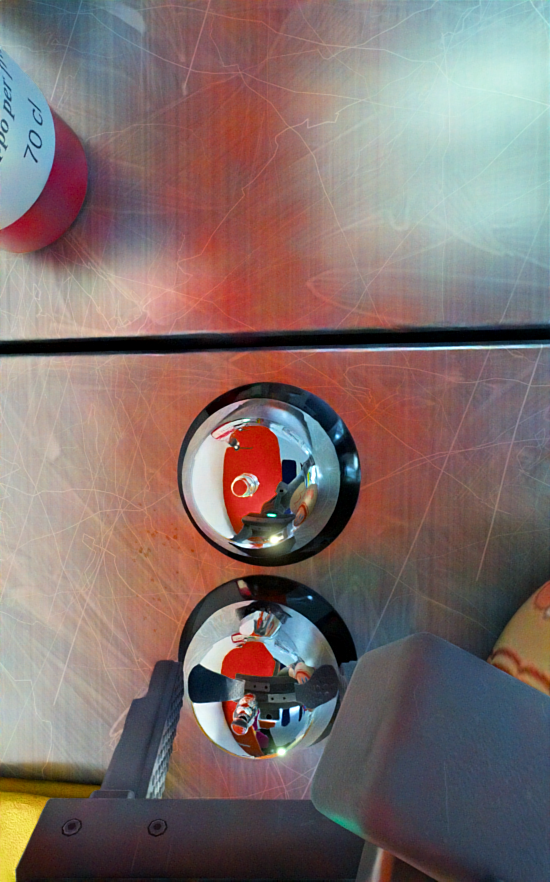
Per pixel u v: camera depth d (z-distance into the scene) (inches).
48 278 10.37
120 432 10.21
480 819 2.26
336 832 5.05
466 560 9.14
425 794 2.27
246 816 5.21
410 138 9.07
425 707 2.44
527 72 8.71
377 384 9.31
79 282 10.26
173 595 10.13
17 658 10.79
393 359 9.25
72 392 10.36
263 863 4.74
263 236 9.58
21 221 9.16
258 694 8.16
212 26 9.62
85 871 4.67
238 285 9.70
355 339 10.17
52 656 10.64
